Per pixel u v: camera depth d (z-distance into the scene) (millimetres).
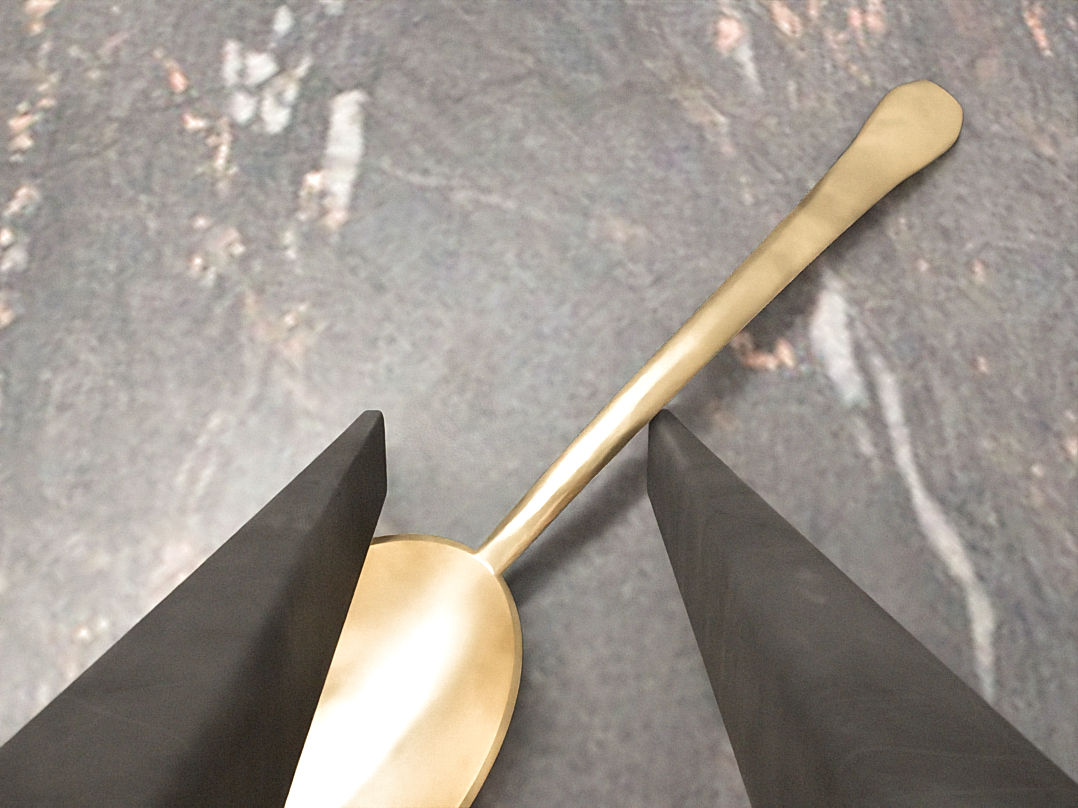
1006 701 175
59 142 203
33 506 175
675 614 176
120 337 188
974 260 207
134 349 187
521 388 190
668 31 224
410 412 187
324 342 191
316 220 200
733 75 220
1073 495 190
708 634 116
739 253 204
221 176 202
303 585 105
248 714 82
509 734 167
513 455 185
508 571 177
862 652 84
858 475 188
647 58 220
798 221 185
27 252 193
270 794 89
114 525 175
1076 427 195
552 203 205
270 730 89
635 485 185
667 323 197
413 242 200
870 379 196
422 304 195
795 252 181
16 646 167
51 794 65
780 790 84
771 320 199
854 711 75
